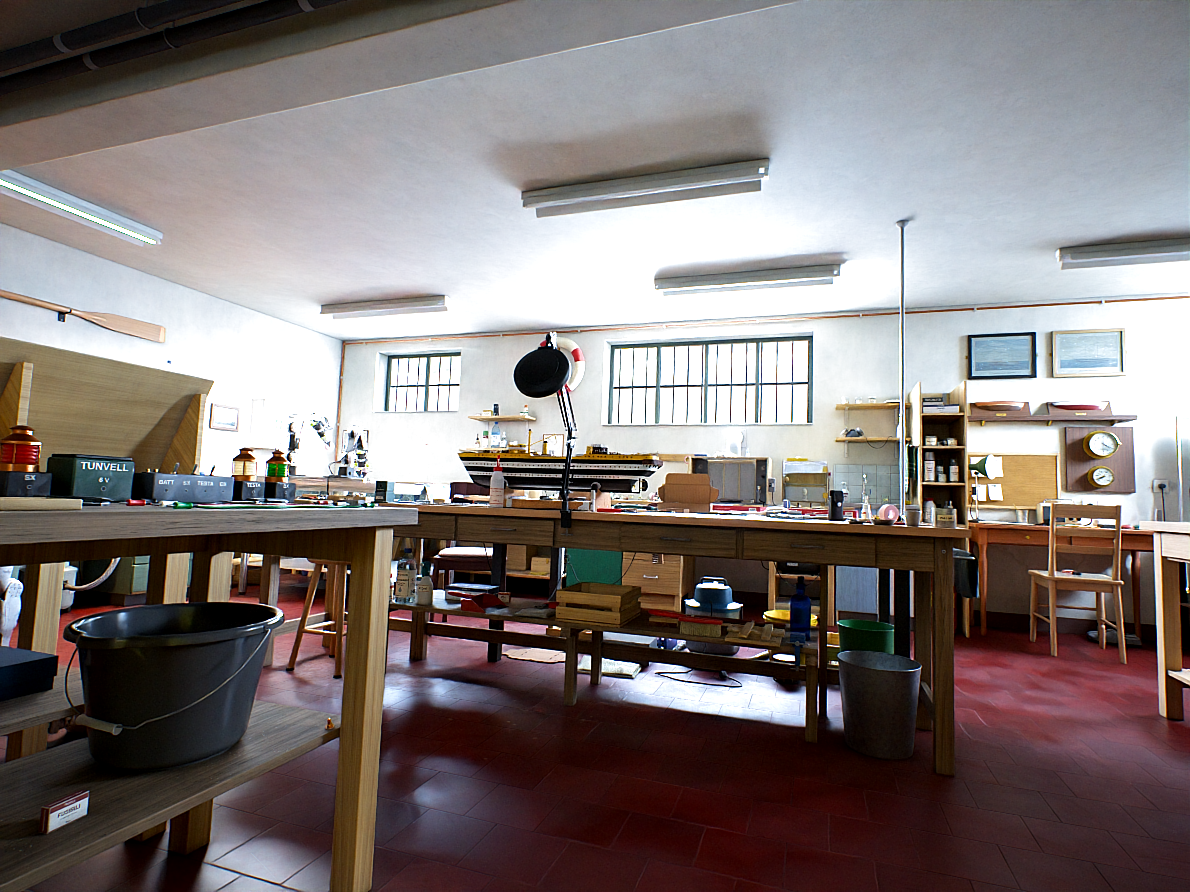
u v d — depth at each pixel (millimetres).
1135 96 2349
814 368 5122
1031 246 3708
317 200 3442
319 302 5347
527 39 1930
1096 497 4430
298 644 2890
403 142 2836
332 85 2185
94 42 2092
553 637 2937
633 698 2648
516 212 3502
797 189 3134
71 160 3103
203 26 2017
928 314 4882
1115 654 3810
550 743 2137
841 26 2057
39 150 2690
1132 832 1677
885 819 1699
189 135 2842
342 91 2216
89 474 1070
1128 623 4309
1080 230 3475
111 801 982
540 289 4802
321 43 1997
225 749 1164
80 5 2084
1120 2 1920
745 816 1688
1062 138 2628
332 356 6562
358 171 3111
